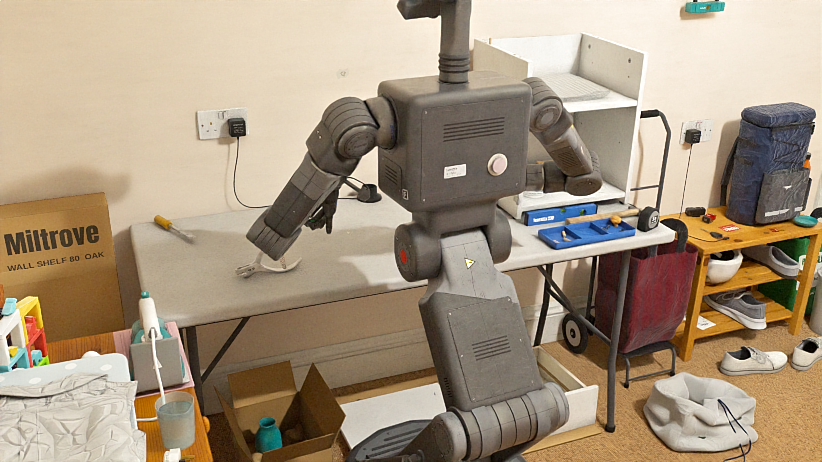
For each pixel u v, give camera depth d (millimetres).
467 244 1759
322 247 2250
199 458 1429
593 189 2057
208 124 2368
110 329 2363
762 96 3150
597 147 2663
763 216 3007
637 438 2661
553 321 3160
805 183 3018
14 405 1368
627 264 2478
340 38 2428
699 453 2597
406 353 2949
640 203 3125
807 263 3154
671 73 2942
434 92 1588
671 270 2831
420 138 1589
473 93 1612
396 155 1650
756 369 3003
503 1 2582
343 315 2810
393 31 2482
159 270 2106
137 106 2283
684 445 2580
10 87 2142
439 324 1702
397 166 1651
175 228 2311
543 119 1783
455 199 1679
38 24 2110
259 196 2524
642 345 2941
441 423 1670
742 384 2953
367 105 1636
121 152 2315
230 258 2177
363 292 2064
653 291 2836
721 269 2992
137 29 2205
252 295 1992
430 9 1646
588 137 2704
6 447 1254
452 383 1685
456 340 1699
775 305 3340
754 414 2790
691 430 2580
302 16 2360
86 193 2322
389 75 2533
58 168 2267
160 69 2268
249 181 2493
